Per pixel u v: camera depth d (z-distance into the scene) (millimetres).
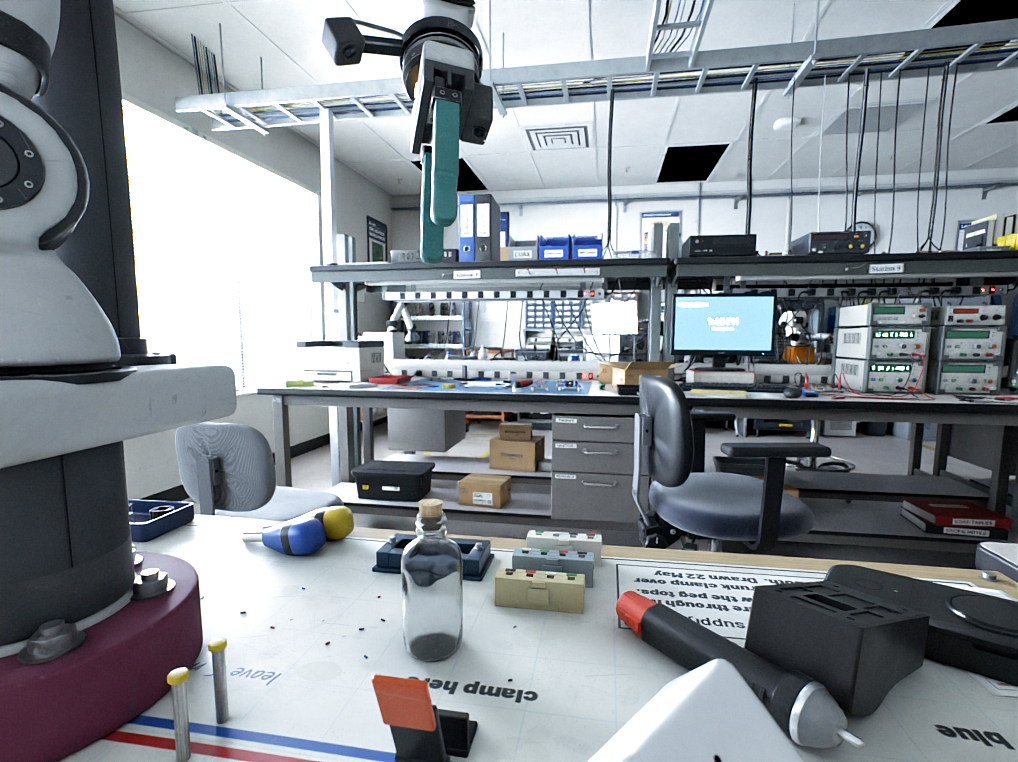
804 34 2952
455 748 256
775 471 1279
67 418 263
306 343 2587
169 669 300
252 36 2986
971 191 5352
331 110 3114
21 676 246
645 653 342
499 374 2865
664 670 325
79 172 280
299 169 4480
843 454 4663
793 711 257
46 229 270
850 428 5443
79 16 350
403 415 3515
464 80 394
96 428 279
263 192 4017
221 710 277
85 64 354
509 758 256
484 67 3325
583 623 379
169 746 263
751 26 2875
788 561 484
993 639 315
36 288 259
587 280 2523
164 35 2988
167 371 334
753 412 2035
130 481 2933
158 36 2992
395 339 3297
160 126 3076
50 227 272
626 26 2877
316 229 4806
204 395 362
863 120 2518
